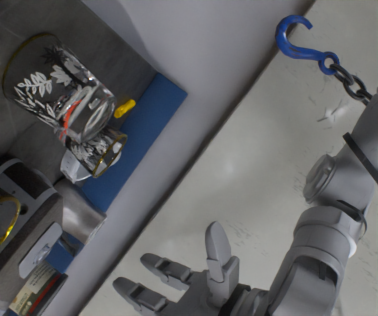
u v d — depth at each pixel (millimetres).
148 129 425
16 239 149
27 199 163
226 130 383
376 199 380
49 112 131
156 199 456
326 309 183
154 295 302
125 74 293
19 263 167
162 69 419
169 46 412
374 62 346
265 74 365
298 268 210
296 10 385
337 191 260
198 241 415
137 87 369
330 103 363
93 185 449
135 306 306
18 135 176
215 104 422
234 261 250
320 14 343
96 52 201
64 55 133
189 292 294
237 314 243
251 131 380
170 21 405
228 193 398
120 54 245
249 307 243
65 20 141
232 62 409
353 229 233
